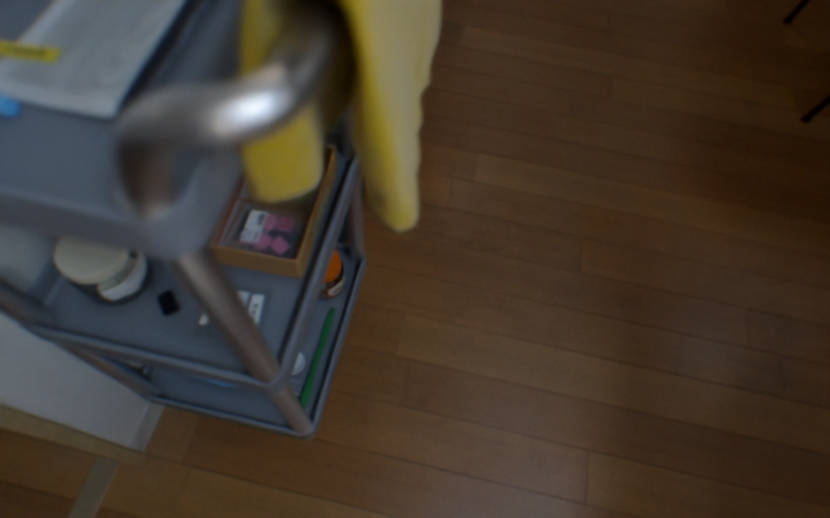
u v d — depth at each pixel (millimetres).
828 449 936
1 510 824
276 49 195
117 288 507
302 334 533
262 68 190
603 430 933
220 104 179
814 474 914
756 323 1052
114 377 665
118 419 778
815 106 1301
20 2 329
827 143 1305
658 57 1430
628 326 1034
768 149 1285
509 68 1379
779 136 1308
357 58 343
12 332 539
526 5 1511
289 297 552
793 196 1216
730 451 926
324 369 809
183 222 244
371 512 850
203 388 785
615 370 988
